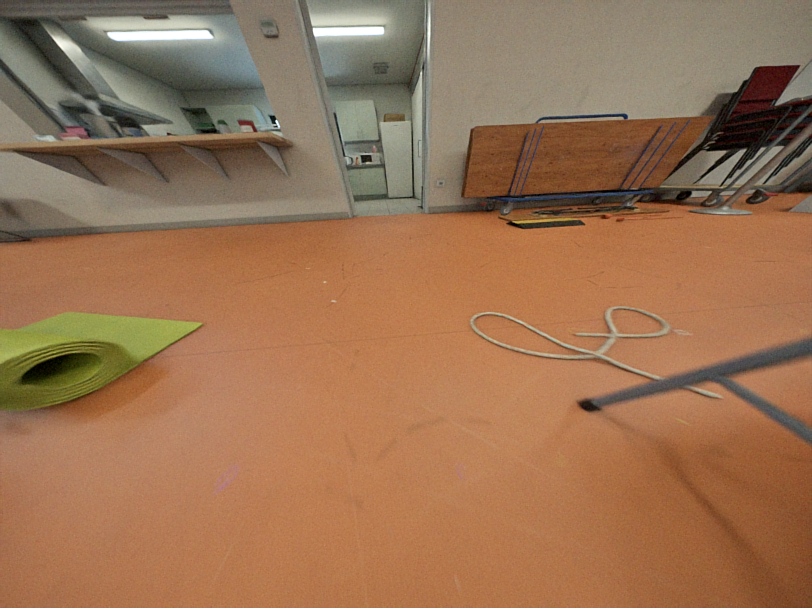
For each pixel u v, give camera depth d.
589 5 1.395
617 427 0.304
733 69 1.695
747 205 1.875
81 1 1.352
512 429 0.309
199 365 0.453
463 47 1.484
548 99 1.734
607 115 1.782
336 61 3.020
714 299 0.583
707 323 0.496
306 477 0.269
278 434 0.318
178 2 1.385
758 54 1.642
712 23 1.502
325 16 2.210
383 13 2.211
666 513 0.226
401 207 3.105
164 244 1.578
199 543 0.223
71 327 0.604
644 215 1.692
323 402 0.362
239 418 0.343
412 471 0.269
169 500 0.255
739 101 1.708
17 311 0.719
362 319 0.578
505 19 1.408
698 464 0.262
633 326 0.499
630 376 0.378
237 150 1.805
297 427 0.326
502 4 1.362
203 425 0.336
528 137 1.709
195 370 0.441
